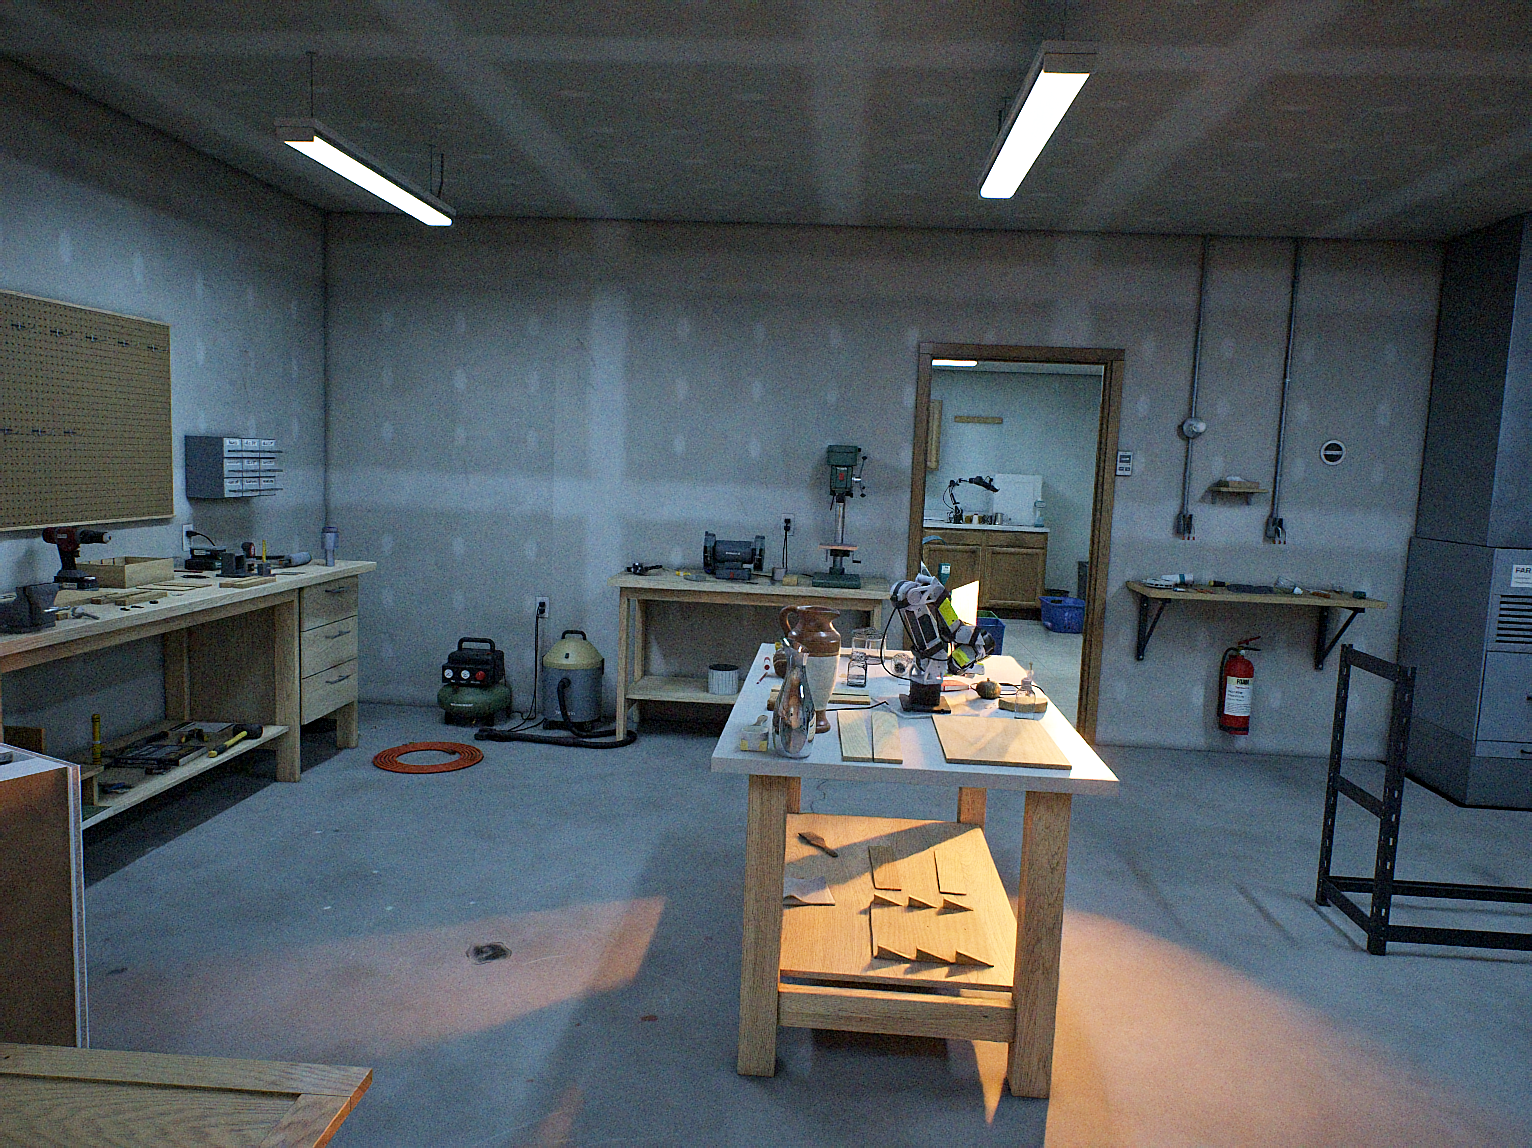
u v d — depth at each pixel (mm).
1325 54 3077
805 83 3487
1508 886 3943
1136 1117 2434
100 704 4165
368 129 4198
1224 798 4882
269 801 4316
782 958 2652
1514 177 4214
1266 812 4702
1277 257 5426
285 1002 2781
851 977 2586
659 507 5781
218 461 4615
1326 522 5550
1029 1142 2328
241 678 4571
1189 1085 2571
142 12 3124
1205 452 5554
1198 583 5629
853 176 4597
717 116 3862
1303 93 3394
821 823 3652
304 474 5661
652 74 3462
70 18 3191
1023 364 9885
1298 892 3804
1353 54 3069
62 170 3832
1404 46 2998
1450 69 3150
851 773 2358
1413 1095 2567
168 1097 1179
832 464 5282
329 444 5869
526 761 5014
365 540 5914
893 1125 2368
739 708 2843
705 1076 2526
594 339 5708
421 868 3697
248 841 3880
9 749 2150
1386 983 3138
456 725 5609
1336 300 5429
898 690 3151
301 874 3604
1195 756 5594
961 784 2344
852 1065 2597
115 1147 1093
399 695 5997
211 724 4505
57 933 2066
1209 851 4183
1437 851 4290
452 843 3941
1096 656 5695
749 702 2918
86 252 3971
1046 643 9048
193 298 4632
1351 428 5491
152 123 4237
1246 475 5552
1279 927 3499
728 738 2535
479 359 5762
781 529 5744
